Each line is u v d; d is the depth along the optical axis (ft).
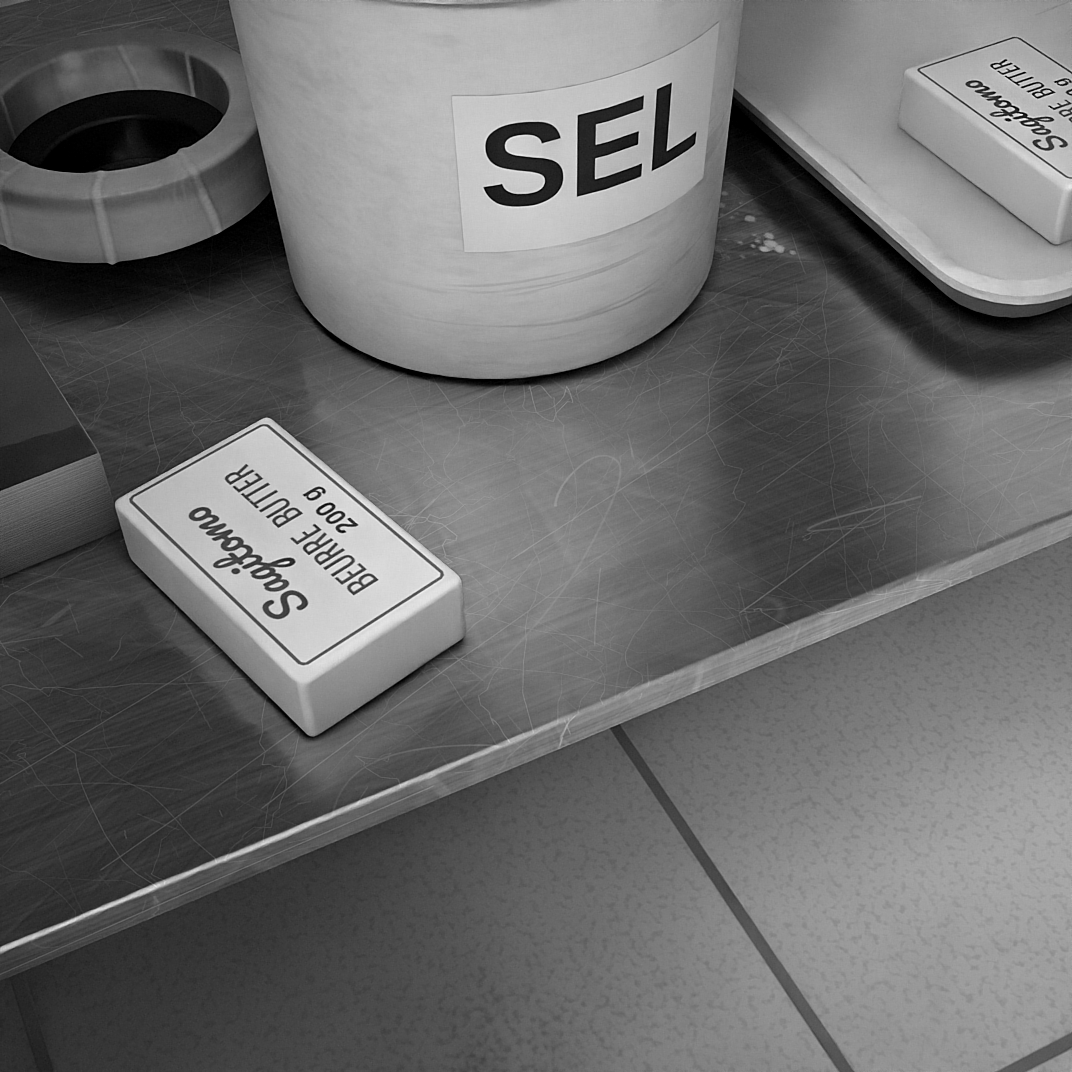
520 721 1.733
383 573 1.751
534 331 2.055
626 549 1.904
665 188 1.988
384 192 1.922
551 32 1.751
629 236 2.001
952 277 2.111
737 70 2.614
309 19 1.793
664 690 1.781
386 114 1.836
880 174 2.400
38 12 2.834
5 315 2.038
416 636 1.744
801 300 2.219
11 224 2.219
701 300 2.225
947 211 2.331
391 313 2.065
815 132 2.483
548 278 1.996
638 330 2.129
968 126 2.331
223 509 1.825
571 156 1.873
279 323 2.215
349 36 1.778
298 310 2.233
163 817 1.660
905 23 2.703
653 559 1.892
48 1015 2.359
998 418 2.044
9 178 2.188
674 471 1.993
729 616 1.828
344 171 1.929
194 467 1.874
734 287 2.243
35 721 1.750
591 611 1.839
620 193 1.944
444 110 1.814
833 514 1.935
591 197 1.927
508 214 1.916
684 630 1.815
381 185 1.916
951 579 1.901
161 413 2.093
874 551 1.891
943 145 2.396
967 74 2.399
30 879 1.613
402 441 2.044
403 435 2.051
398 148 1.866
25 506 1.849
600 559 1.894
